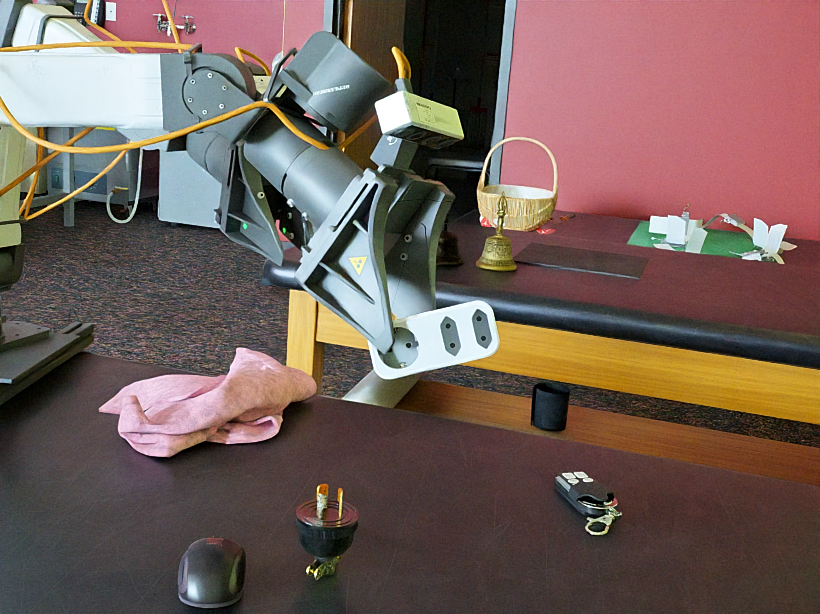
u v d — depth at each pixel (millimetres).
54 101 771
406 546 970
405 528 1006
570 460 1206
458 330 737
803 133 4732
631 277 2229
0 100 745
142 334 4121
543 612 874
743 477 1199
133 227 6244
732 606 906
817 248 4387
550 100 5057
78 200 6993
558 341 2047
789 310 2037
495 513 1053
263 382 1224
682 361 1979
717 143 4858
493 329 737
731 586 941
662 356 1989
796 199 4802
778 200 4828
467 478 1133
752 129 4796
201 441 1164
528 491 1111
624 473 1180
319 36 772
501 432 1283
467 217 4515
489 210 4116
